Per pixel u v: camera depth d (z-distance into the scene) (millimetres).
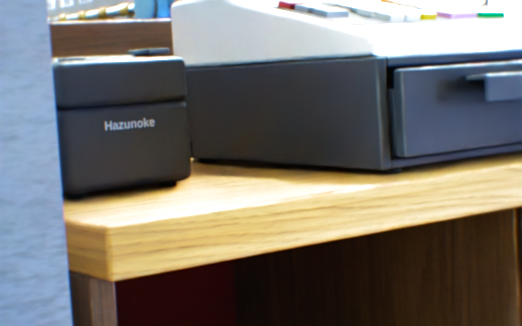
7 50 690
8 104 692
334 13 1013
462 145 975
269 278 1368
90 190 904
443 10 1076
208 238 787
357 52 956
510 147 1034
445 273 1113
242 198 844
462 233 1088
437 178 925
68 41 1289
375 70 930
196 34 1163
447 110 962
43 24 704
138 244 753
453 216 939
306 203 840
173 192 916
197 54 1166
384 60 933
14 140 695
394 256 1174
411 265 1153
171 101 948
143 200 871
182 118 951
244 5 1089
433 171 960
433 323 1135
